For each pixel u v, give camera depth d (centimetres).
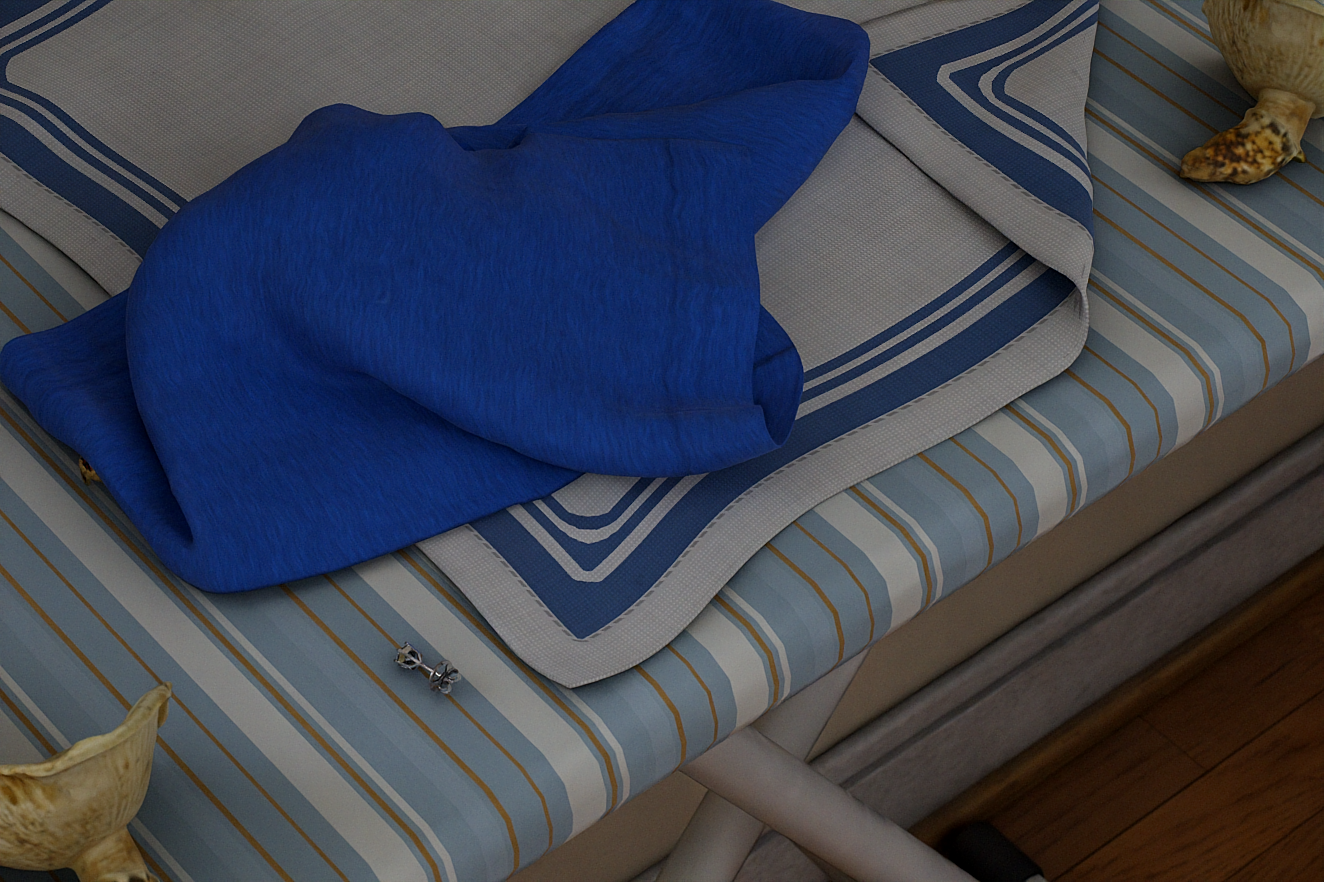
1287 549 196.1
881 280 88.9
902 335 87.4
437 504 82.2
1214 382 86.9
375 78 95.2
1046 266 89.0
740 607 80.6
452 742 77.6
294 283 84.3
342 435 83.6
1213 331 87.5
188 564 80.6
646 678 79.0
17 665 79.5
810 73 93.8
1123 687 191.3
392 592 81.1
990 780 186.5
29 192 91.7
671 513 82.7
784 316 87.9
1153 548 186.6
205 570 80.4
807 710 127.1
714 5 96.0
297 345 84.7
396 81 95.2
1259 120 91.1
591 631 79.9
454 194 85.8
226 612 80.6
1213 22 92.7
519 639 79.6
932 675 179.6
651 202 88.5
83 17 97.3
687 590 80.7
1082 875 183.7
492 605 80.4
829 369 86.4
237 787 76.7
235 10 97.1
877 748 177.6
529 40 96.5
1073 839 185.5
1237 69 92.0
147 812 76.2
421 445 83.2
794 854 177.0
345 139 86.5
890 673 176.4
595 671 78.8
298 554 81.0
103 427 83.3
